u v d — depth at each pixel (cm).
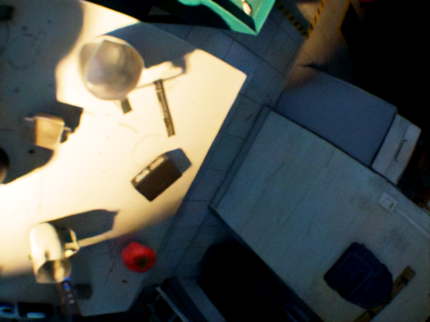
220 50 133.2
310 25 160.3
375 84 304.8
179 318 208.4
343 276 102.0
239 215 185.9
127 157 44.5
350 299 99.3
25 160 32.3
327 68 203.5
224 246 271.2
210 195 202.2
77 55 28.0
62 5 23.6
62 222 42.8
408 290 83.7
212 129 52.8
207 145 54.5
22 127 29.6
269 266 159.4
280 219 159.8
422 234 86.5
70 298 36.9
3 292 39.8
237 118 171.8
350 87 142.0
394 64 264.9
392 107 118.4
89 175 41.5
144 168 47.9
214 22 47.7
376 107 127.2
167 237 201.1
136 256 52.5
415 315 73.3
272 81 171.3
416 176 268.2
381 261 102.9
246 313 330.0
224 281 345.6
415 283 81.5
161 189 50.3
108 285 62.2
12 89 25.6
